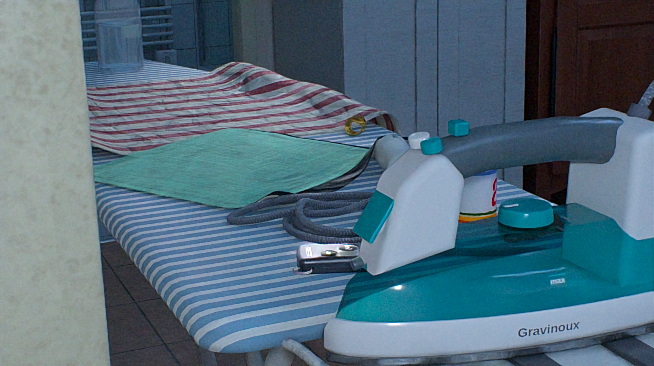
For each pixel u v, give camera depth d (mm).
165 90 1593
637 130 750
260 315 776
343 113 1375
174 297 830
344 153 1194
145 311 3128
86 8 5953
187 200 1050
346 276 841
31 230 473
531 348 731
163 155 1208
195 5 6183
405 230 708
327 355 730
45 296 483
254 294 810
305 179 1099
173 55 6102
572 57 3540
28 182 468
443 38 3335
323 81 3385
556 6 3481
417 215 708
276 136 1278
